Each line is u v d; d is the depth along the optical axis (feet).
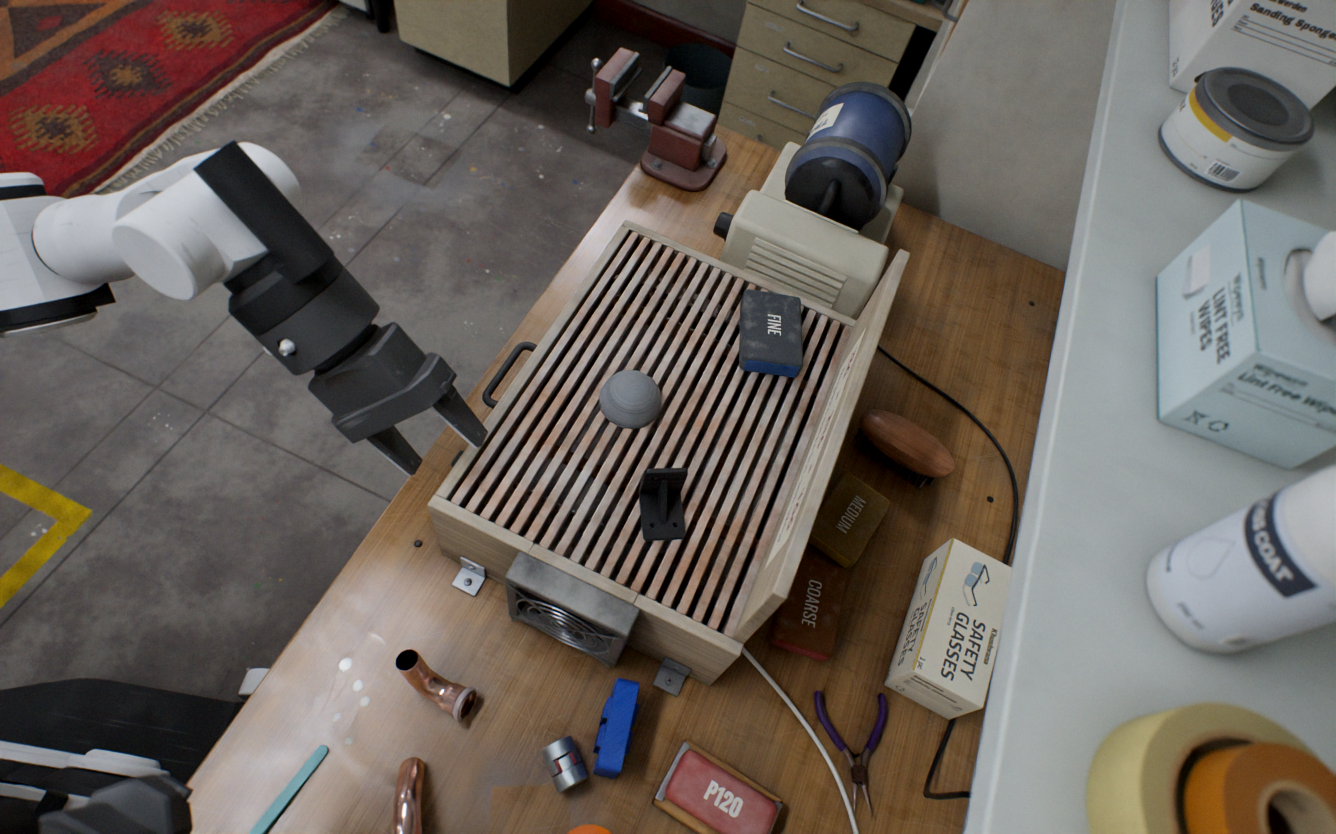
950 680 2.398
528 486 2.306
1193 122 1.915
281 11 8.373
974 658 2.448
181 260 1.651
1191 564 1.216
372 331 2.026
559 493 2.304
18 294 2.073
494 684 2.394
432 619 2.466
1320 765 1.006
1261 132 1.822
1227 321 1.415
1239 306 1.397
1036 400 3.352
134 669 4.875
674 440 2.463
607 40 9.071
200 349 6.118
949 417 3.226
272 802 2.141
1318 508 1.023
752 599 2.095
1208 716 1.086
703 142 3.577
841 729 2.492
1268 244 1.466
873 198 3.027
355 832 2.136
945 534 2.931
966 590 2.568
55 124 7.052
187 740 4.241
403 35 8.043
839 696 2.546
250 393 5.990
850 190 2.989
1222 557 1.159
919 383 3.296
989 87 3.408
